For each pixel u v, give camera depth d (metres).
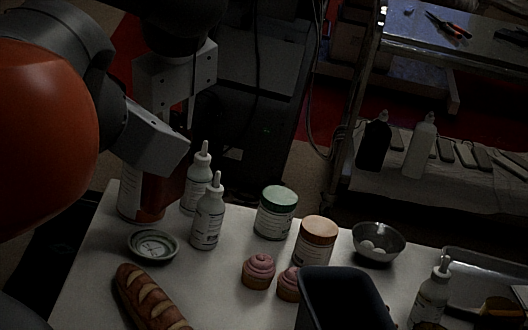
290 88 3.342
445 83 4.572
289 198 1.872
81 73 0.819
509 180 3.581
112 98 0.985
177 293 1.690
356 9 4.425
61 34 0.816
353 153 3.533
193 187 1.870
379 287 1.827
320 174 3.776
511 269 1.946
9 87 0.500
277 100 3.364
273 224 1.869
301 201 3.572
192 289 1.708
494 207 3.366
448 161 3.610
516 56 3.249
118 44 4.449
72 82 0.539
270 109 3.359
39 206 0.516
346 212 3.568
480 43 3.289
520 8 4.117
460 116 4.518
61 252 3.009
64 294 1.627
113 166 3.521
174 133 1.091
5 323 0.594
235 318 1.662
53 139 0.511
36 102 0.506
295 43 3.373
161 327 1.539
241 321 1.659
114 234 1.804
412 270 1.899
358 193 3.707
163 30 1.363
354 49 4.507
